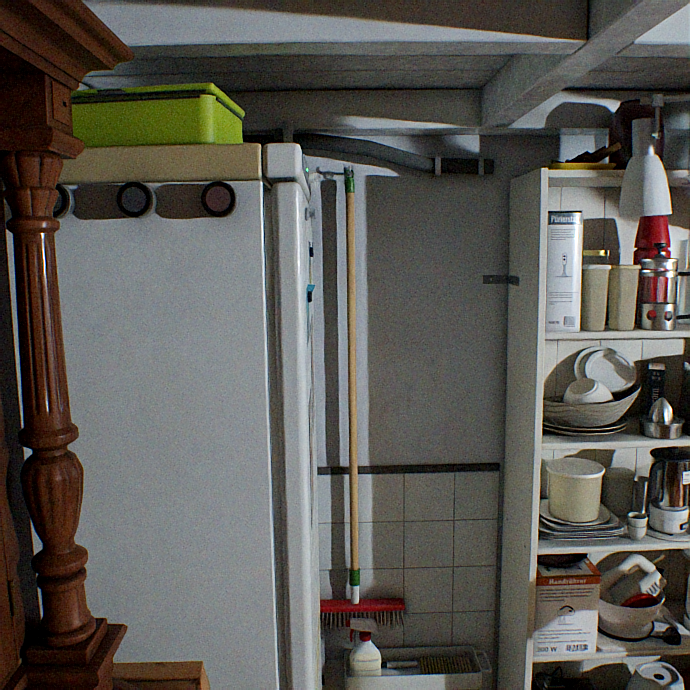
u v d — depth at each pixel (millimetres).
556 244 1637
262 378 1091
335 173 1873
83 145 810
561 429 1750
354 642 2063
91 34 726
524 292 1745
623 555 2018
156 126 1051
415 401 1967
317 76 1591
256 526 1126
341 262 1907
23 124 727
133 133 1056
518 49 1045
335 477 1986
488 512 2011
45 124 727
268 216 1065
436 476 1992
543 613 1760
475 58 1456
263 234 1063
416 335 1940
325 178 1874
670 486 1761
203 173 1045
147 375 1087
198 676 998
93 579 1134
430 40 1001
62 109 757
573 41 1005
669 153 1881
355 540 1967
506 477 1954
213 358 1085
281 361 1089
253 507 1121
